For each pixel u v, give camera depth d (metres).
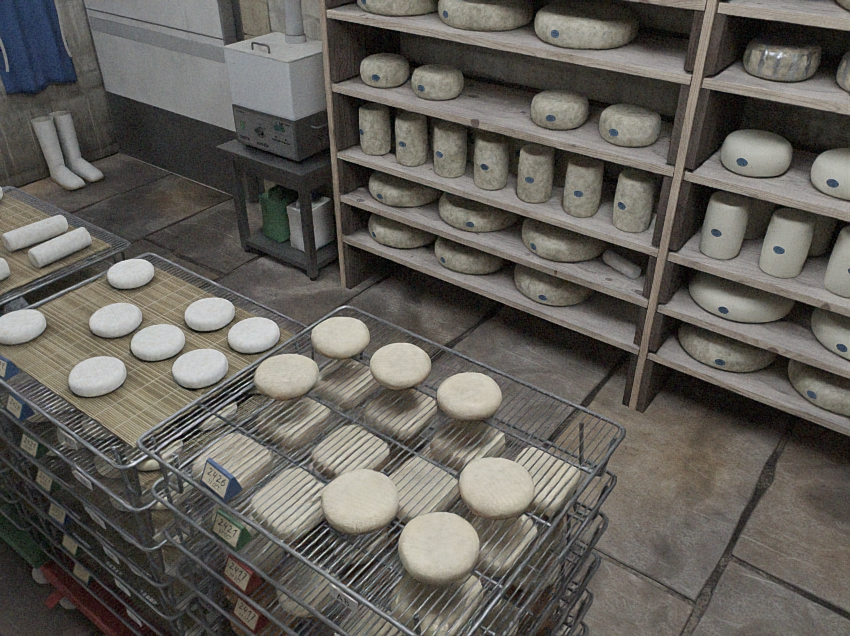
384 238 3.232
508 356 3.062
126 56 4.313
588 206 2.585
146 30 4.085
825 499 2.426
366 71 2.896
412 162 2.976
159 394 1.450
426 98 2.792
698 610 2.096
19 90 4.233
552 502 1.091
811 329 2.404
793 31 2.294
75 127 4.613
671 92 2.608
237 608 1.291
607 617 2.070
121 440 1.498
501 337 3.172
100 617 1.900
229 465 1.247
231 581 1.225
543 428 2.704
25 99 4.320
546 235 2.751
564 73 2.817
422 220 3.042
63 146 4.457
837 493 2.448
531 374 2.964
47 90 4.401
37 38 4.206
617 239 2.502
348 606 0.976
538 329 3.222
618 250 2.836
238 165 3.493
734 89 2.063
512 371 2.979
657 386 2.812
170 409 1.413
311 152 3.308
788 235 2.197
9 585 2.153
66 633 2.028
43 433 1.671
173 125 4.340
